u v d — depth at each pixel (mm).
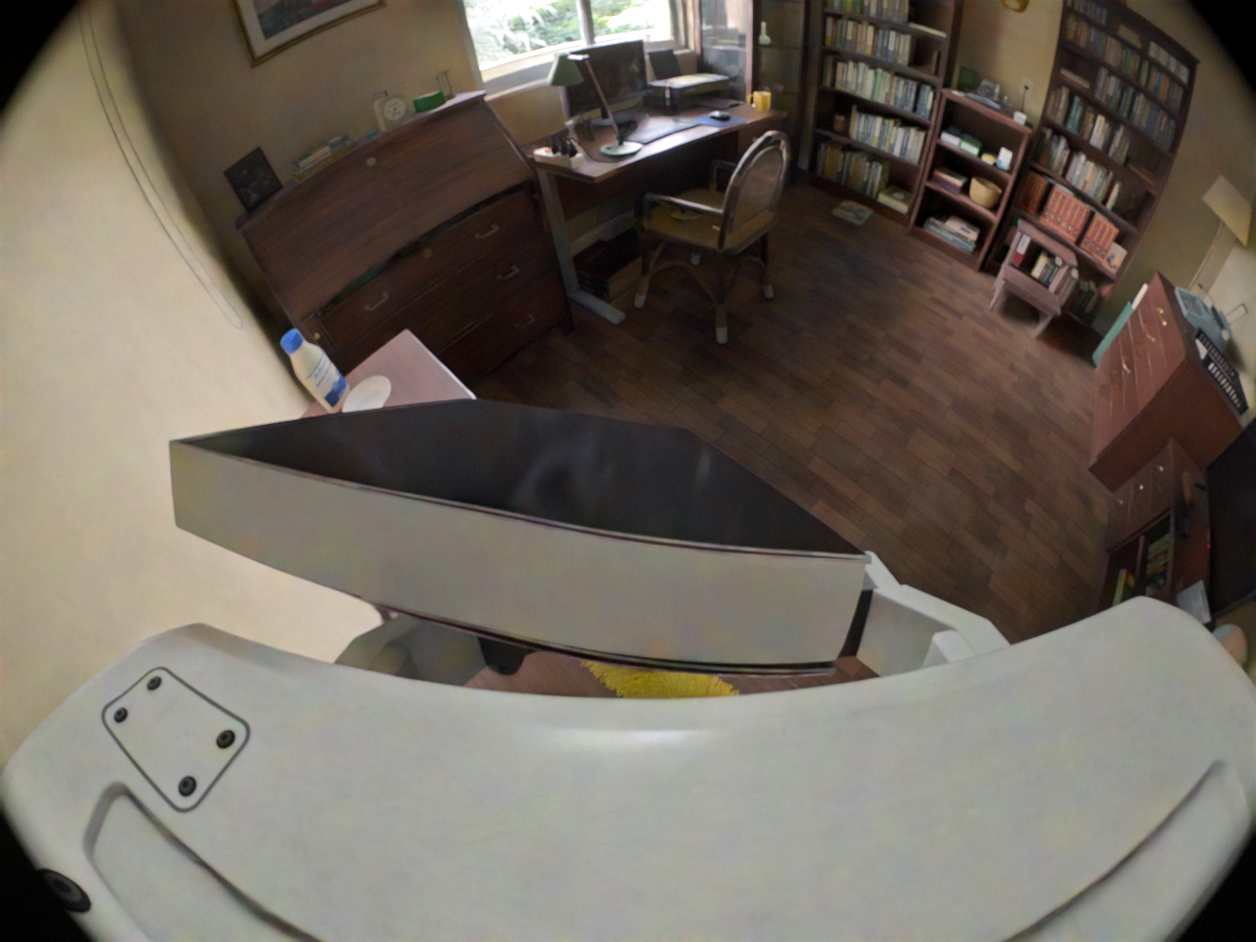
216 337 548
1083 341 1738
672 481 107
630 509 77
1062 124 1120
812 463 1497
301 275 991
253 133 801
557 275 1687
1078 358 1668
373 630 69
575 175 1346
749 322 1900
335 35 757
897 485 1415
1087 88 772
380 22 829
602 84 1481
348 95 967
